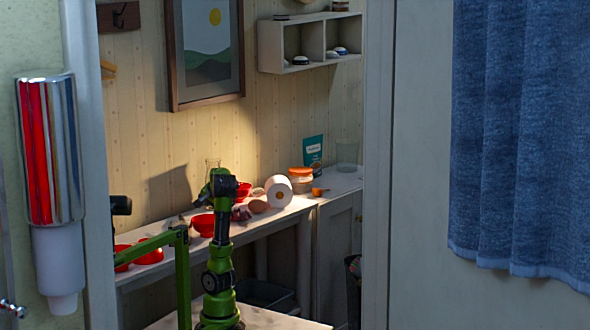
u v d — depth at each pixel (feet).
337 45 13.880
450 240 6.202
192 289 12.287
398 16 6.750
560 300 5.101
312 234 12.490
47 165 4.180
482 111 5.646
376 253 7.562
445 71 6.124
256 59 12.502
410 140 6.747
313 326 9.775
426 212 6.604
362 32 13.580
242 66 12.182
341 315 13.230
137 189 11.189
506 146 5.324
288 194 11.925
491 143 5.354
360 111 14.708
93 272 4.775
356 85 14.492
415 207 6.775
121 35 10.588
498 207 5.424
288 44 12.958
